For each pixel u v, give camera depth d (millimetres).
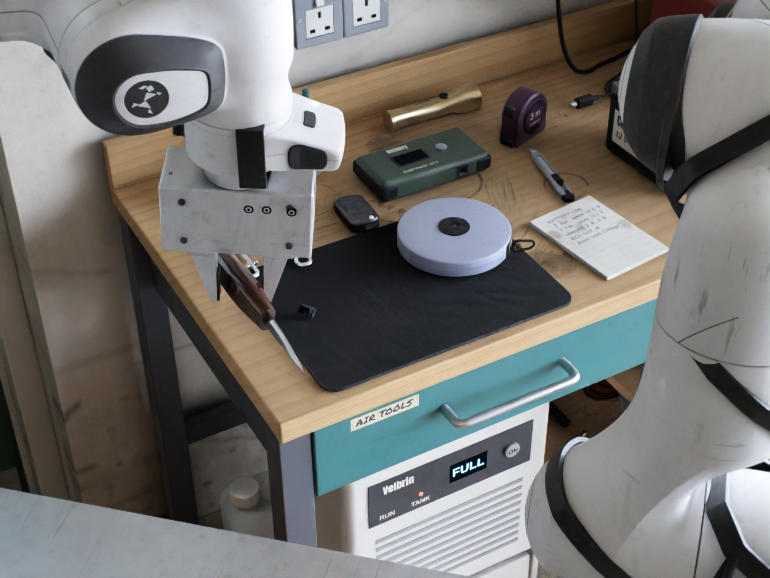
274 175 1075
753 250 779
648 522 899
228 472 2205
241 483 2018
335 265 1593
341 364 1445
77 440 1995
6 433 2138
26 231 1745
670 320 835
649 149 852
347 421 1452
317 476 1478
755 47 821
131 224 1705
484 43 1923
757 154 816
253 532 1996
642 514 895
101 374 1947
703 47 832
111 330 1911
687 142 832
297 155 1026
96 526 1412
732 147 814
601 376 1650
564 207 1687
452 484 1747
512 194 1723
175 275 1588
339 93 1840
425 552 1804
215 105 964
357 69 1874
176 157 1086
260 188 1023
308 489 1487
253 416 1569
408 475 1688
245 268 1165
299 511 1501
